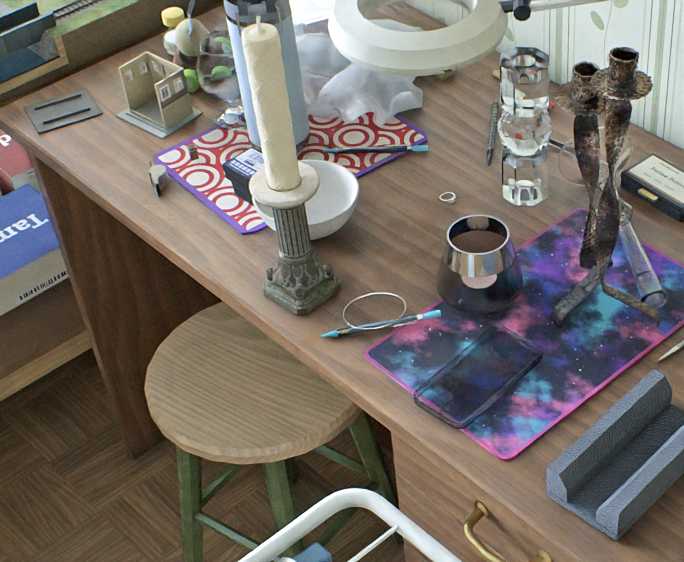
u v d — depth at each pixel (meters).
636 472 1.325
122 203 1.694
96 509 2.297
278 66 1.345
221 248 1.630
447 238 1.495
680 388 1.456
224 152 1.764
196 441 1.796
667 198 1.654
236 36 1.624
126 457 2.381
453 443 1.401
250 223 1.658
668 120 1.764
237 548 2.236
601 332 1.514
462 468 1.377
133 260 2.136
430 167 1.743
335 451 2.153
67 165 1.752
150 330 2.243
